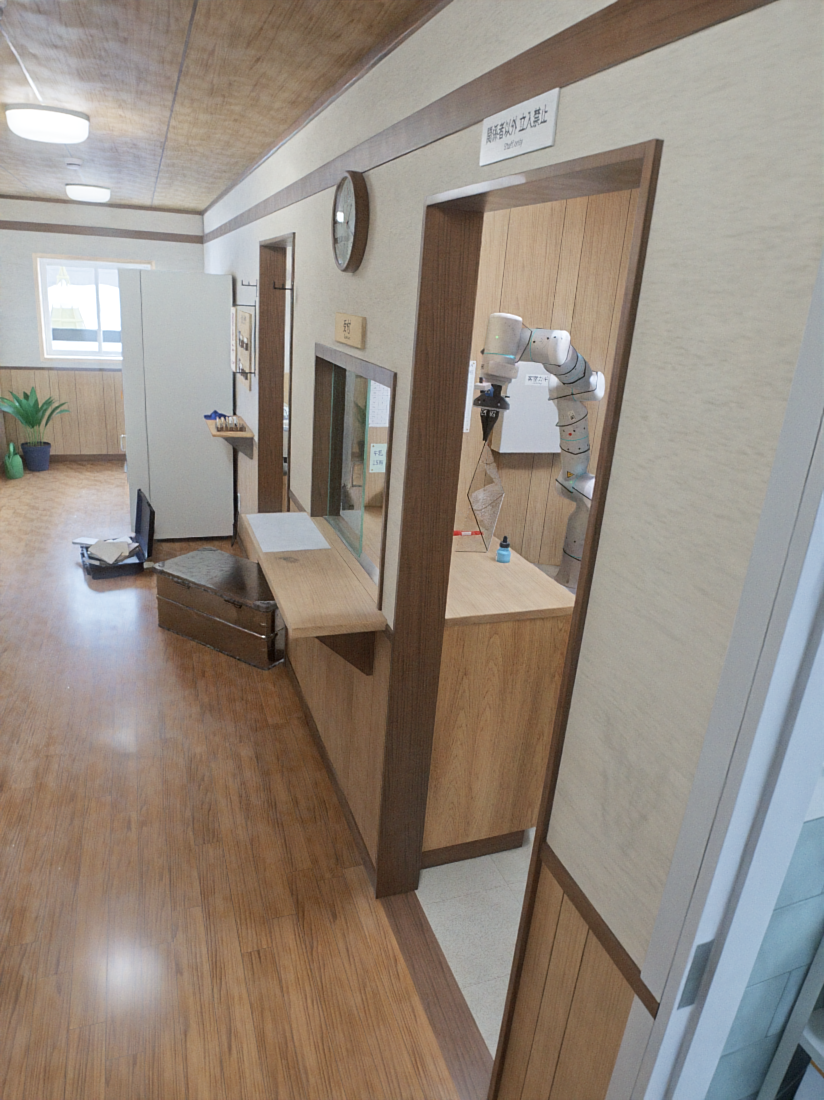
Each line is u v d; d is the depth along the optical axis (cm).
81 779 262.2
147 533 460.0
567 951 116.9
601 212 290.7
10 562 448.9
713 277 79.9
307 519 276.1
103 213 633.5
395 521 187.8
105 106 262.5
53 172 449.8
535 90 111.1
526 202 137.1
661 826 93.2
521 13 114.9
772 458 73.7
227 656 358.1
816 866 124.8
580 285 298.7
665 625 90.8
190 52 193.2
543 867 123.2
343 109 213.9
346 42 177.6
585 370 229.6
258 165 356.3
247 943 201.9
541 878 124.1
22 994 180.5
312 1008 184.5
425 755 207.4
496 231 278.2
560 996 119.6
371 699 217.2
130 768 270.6
